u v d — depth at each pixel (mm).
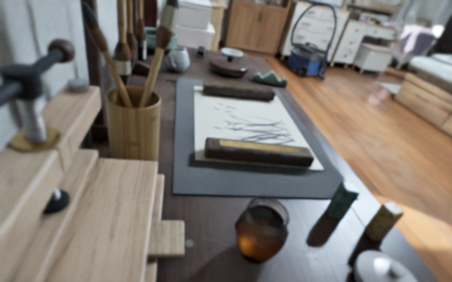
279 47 4290
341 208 380
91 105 267
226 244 324
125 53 415
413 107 3172
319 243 351
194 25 2165
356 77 4183
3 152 182
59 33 464
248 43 4108
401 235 389
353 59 4474
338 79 3900
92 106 271
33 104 181
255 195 402
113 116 340
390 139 2466
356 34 4095
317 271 315
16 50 347
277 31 4050
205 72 841
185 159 446
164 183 394
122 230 241
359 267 304
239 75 852
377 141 2382
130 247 228
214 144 447
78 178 268
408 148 2373
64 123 223
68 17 495
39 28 398
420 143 2508
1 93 149
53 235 212
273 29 4027
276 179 443
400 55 5142
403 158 2198
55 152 192
